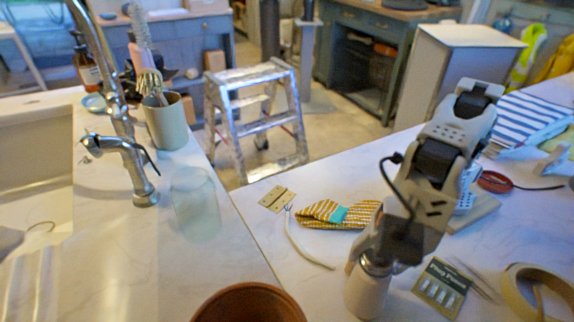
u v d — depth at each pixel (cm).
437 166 28.0
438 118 33.5
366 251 35.9
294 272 45.7
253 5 399.3
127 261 46.8
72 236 50.4
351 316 40.5
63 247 48.7
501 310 41.6
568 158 69.5
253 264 46.7
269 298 32.9
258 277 44.9
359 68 319.0
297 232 51.7
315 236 51.1
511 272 43.3
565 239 51.5
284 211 55.5
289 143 235.7
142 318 40.0
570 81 106.9
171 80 215.6
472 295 43.2
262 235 51.1
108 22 175.9
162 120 64.7
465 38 166.3
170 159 67.6
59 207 88.8
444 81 168.5
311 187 60.8
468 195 54.4
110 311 40.7
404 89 214.4
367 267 34.9
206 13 199.6
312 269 46.1
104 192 58.9
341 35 283.7
